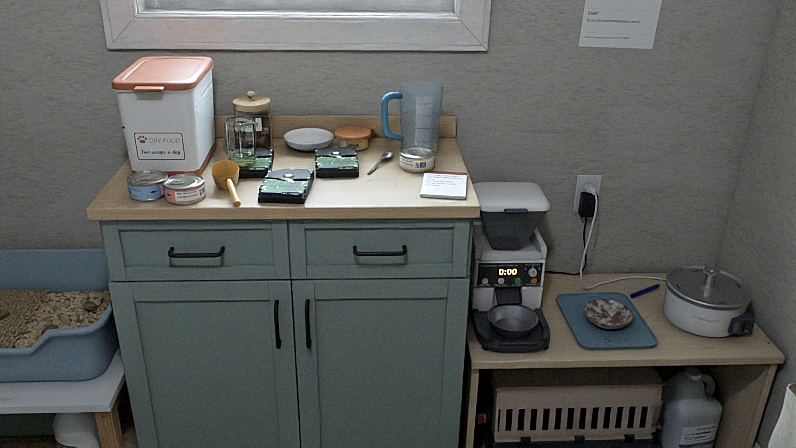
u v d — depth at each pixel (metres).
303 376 1.721
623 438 1.951
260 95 1.885
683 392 2.014
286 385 1.730
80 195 1.984
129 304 1.609
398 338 1.695
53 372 1.697
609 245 2.138
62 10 1.767
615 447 1.988
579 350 1.800
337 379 1.740
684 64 1.905
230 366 1.707
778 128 1.848
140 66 1.656
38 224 2.016
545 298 2.023
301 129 1.875
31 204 1.989
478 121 1.946
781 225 1.838
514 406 1.914
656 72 1.911
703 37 1.875
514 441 1.936
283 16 1.791
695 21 1.856
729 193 2.081
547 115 1.949
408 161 1.687
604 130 1.976
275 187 1.538
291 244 1.562
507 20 1.831
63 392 1.683
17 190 1.968
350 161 1.687
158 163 1.603
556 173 2.026
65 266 1.977
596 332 1.867
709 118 1.976
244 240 1.561
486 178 2.022
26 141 1.909
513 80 1.901
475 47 1.838
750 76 1.928
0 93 1.849
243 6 1.847
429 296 1.639
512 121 1.951
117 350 1.835
